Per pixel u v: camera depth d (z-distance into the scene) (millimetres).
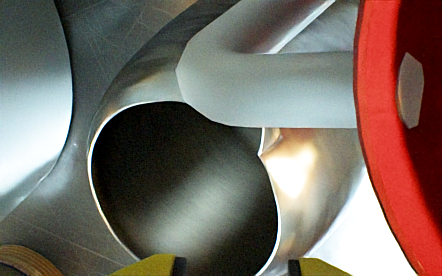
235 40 173
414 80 147
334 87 146
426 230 145
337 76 146
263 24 180
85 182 391
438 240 146
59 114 380
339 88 146
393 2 133
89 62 360
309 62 150
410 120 146
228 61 158
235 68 156
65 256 417
